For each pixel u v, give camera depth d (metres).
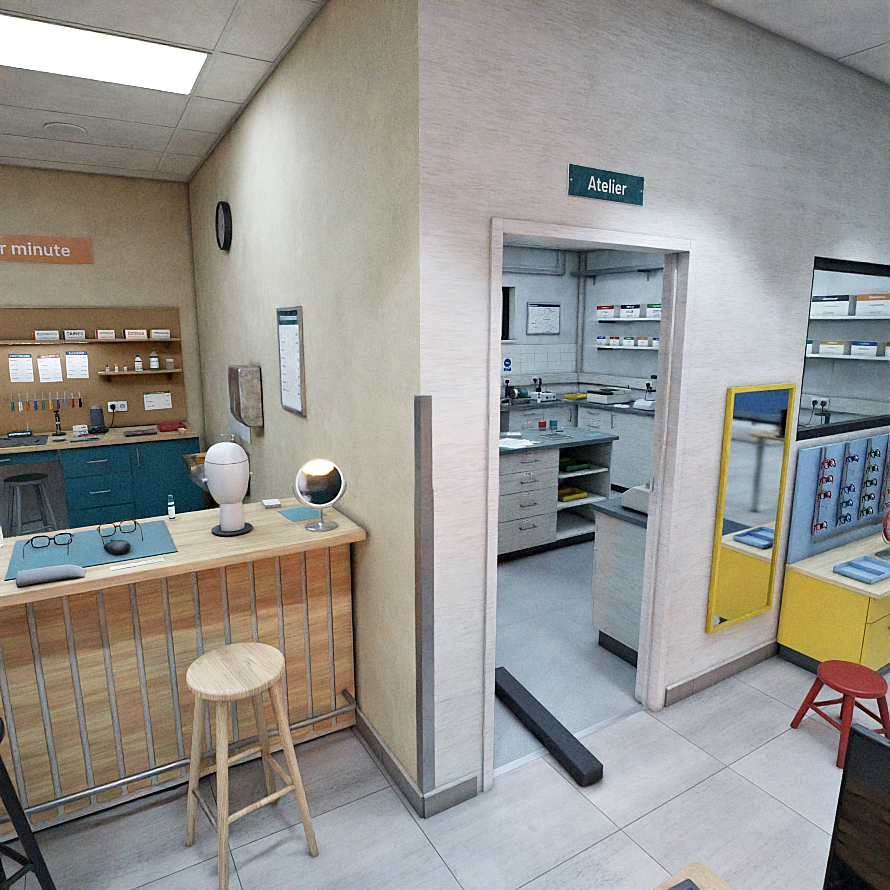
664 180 2.227
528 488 4.416
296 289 2.785
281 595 2.337
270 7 2.236
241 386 3.428
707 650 2.863
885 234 3.098
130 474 4.538
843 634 2.861
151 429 4.740
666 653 2.700
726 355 2.575
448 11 1.695
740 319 2.586
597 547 3.238
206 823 2.095
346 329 2.310
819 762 2.381
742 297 2.569
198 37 2.465
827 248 2.842
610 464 4.841
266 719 2.381
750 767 2.361
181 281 5.074
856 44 2.491
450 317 1.859
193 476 3.801
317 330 2.591
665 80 2.152
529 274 6.882
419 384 1.849
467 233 1.842
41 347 4.630
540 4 1.842
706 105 2.278
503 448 4.283
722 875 1.886
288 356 2.952
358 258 2.152
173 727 2.197
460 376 1.912
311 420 2.774
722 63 2.287
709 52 2.242
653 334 6.453
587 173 2.033
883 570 2.969
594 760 2.314
